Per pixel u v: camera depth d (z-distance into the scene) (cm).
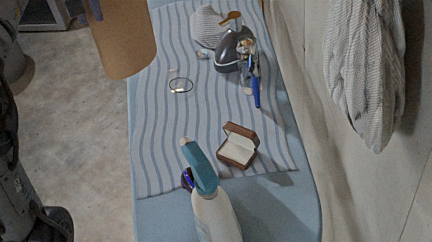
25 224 55.1
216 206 79.4
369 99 56.6
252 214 97.3
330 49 60.4
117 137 221.4
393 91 55.5
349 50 55.3
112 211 198.7
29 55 253.7
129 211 198.8
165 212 97.2
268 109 113.4
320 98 116.7
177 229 95.0
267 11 180.6
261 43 126.7
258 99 111.0
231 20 112.1
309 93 129.4
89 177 208.3
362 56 53.6
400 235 76.2
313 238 94.3
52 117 228.1
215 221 80.4
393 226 79.2
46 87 239.7
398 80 55.0
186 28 130.2
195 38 125.8
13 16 51.1
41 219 56.3
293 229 95.4
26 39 261.4
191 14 133.7
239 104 114.3
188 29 129.9
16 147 50.1
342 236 122.7
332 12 60.3
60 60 251.4
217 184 74.1
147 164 103.8
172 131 109.3
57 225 57.4
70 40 260.7
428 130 58.3
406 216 71.7
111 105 232.9
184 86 117.5
